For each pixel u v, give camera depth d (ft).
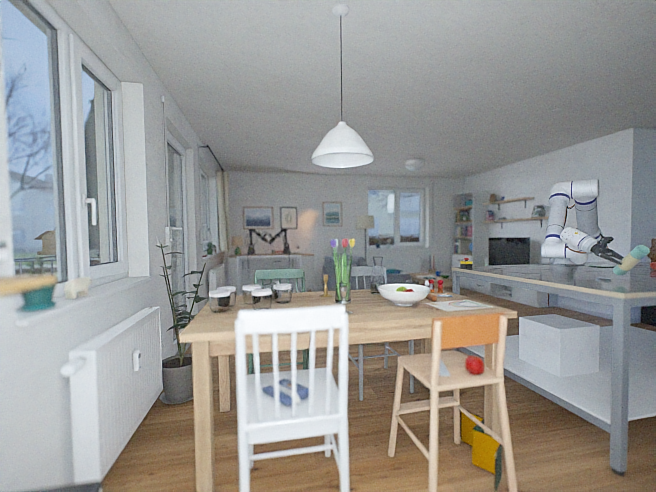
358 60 7.511
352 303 5.982
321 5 5.711
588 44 6.990
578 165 14.727
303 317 3.586
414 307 5.582
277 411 3.776
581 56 7.460
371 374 8.388
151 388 6.085
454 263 22.474
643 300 4.744
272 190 20.381
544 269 7.910
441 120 11.501
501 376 4.381
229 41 6.722
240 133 12.651
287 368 8.840
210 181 17.595
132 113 7.022
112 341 4.580
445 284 16.500
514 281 6.637
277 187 20.439
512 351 7.859
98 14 5.178
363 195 21.623
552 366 6.555
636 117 11.445
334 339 4.787
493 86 8.914
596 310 14.055
